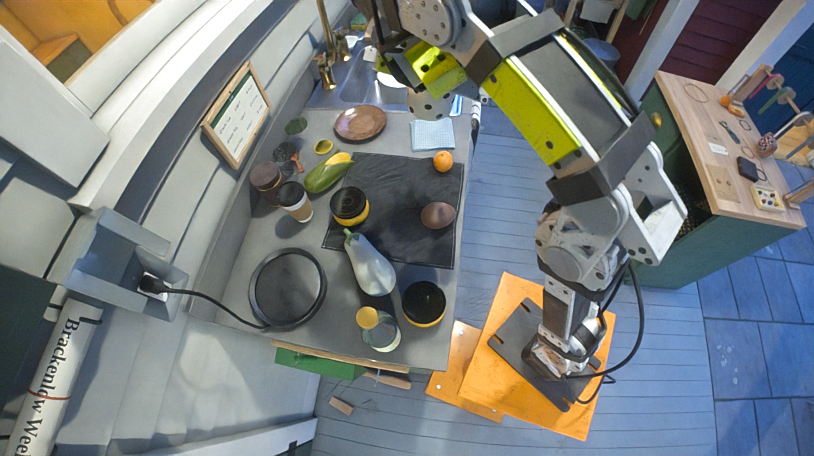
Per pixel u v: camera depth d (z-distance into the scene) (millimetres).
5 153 219
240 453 689
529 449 1190
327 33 856
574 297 312
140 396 430
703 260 1129
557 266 278
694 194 1262
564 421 496
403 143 822
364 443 1238
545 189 1809
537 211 1741
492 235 1684
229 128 609
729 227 879
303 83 881
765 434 1063
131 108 377
